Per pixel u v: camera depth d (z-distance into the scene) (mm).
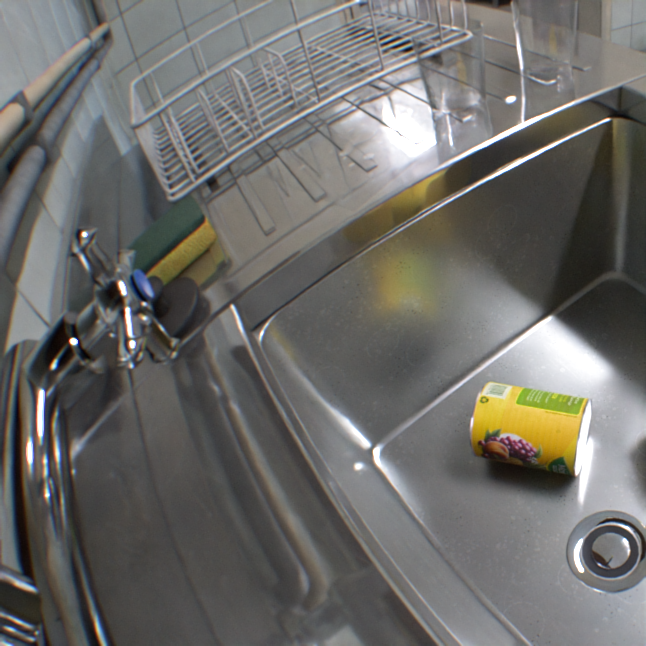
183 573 191
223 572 199
